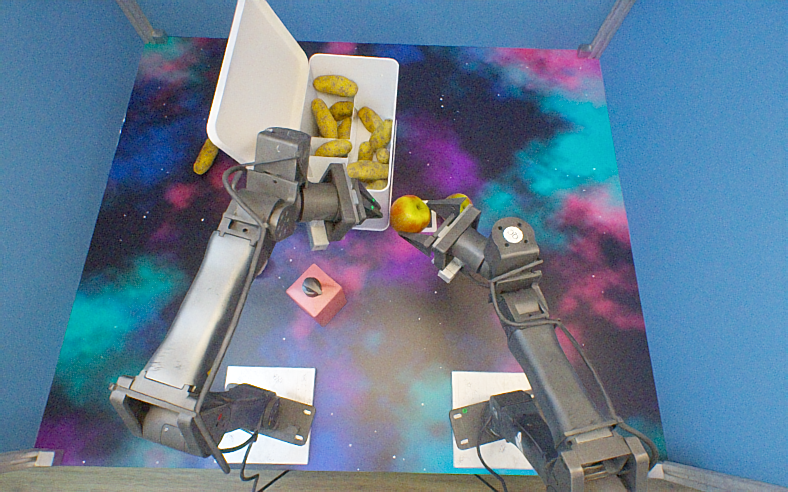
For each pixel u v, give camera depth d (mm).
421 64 1158
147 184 1020
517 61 1169
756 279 655
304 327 916
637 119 984
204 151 1007
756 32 667
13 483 1586
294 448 828
